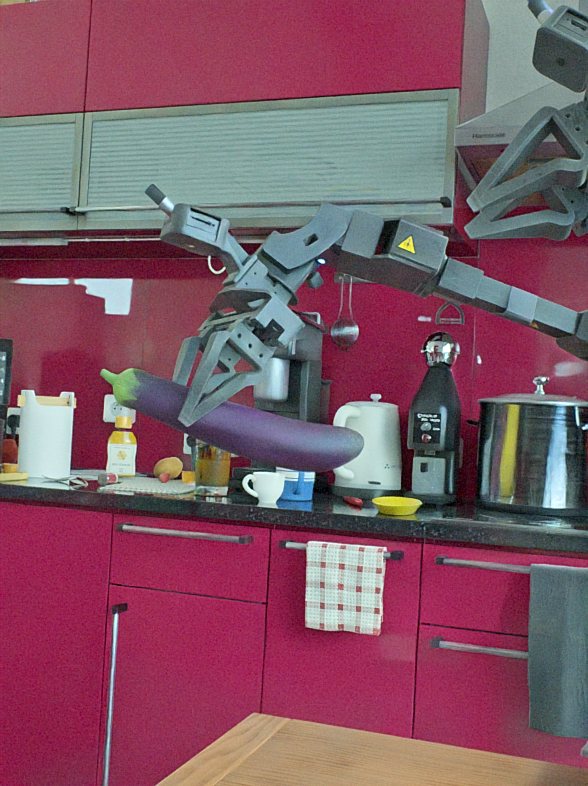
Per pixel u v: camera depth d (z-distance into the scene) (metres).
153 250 2.397
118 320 2.545
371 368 2.304
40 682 1.908
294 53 2.025
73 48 2.212
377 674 1.679
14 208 2.253
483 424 1.962
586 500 1.885
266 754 0.865
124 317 2.539
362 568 1.648
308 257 0.786
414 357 2.269
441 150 1.925
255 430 0.754
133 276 2.536
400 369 2.279
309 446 0.757
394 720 1.665
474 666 1.624
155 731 1.818
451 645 1.597
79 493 1.877
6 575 1.948
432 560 1.657
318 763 0.849
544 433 1.863
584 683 1.516
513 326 2.195
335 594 1.660
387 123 2.125
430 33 1.927
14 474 2.030
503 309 0.824
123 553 1.860
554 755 1.573
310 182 2.224
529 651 1.552
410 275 0.801
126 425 2.214
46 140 2.414
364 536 1.721
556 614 1.533
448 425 1.993
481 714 1.616
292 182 2.195
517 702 1.597
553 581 1.540
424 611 1.657
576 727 1.516
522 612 1.601
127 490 1.931
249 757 0.854
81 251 2.475
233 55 2.073
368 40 1.971
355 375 2.316
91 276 2.580
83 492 1.874
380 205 2.071
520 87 2.223
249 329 0.743
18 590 1.936
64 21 2.224
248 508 1.756
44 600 1.915
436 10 1.925
